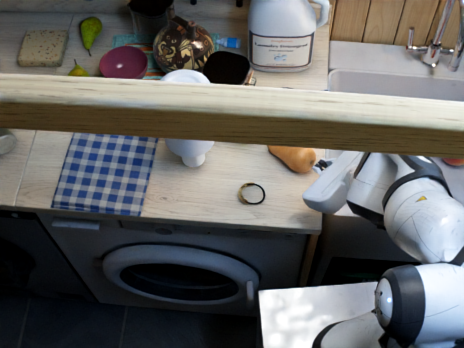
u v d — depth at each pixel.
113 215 1.506
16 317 2.341
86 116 0.278
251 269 1.836
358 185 1.210
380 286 0.862
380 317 0.854
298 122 0.268
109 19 1.801
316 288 1.568
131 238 1.733
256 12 1.516
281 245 1.682
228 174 1.549
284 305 1.548
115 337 2.305
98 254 1.873
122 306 2.363
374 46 1.844
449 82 1.795
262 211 1.500
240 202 1.512
